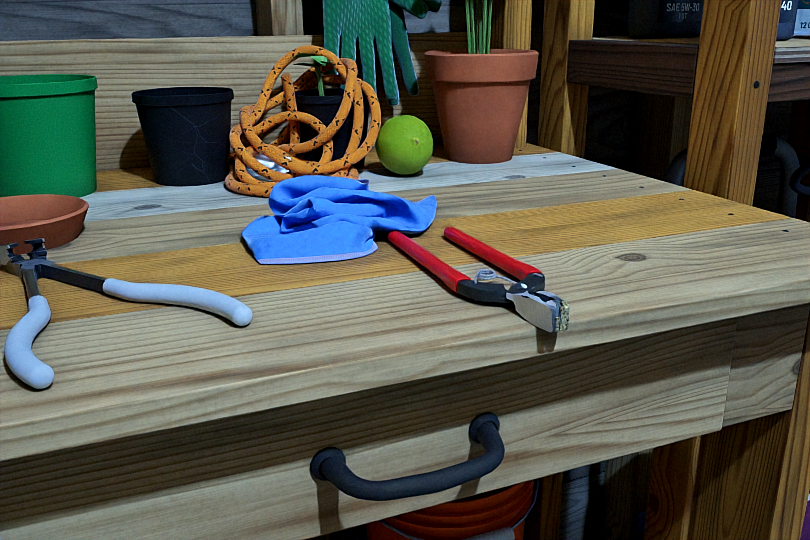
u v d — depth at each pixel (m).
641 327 0.443
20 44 0.781
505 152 0.866
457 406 0.454
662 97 1.169
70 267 0.520
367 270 0.508
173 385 0.352
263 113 0.896
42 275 0.498
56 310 0.444
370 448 0.439
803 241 0.562
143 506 0.395
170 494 0.399
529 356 0.417
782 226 0.601
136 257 0.540
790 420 0.587
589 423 0.500
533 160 0.880
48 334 0.410
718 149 0.760
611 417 0.506
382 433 0.439
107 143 0.841
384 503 0.455
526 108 0.949
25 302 0.457
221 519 0.416
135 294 0.448
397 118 0.780
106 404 0.336
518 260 0.525
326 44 0.849
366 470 0.443
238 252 0.549
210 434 0.398
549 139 1.042
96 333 0.411
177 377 0.360
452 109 0.843
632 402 0.509
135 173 0.829
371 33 0.877
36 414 0.328
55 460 0.370
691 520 0.710
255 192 0.711
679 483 0.884
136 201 0.703
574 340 0.426
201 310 0.441
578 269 0.505
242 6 0.954
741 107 0.731
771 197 1.405
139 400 0.340
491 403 0.463
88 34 0.898
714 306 0.460
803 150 1.226
